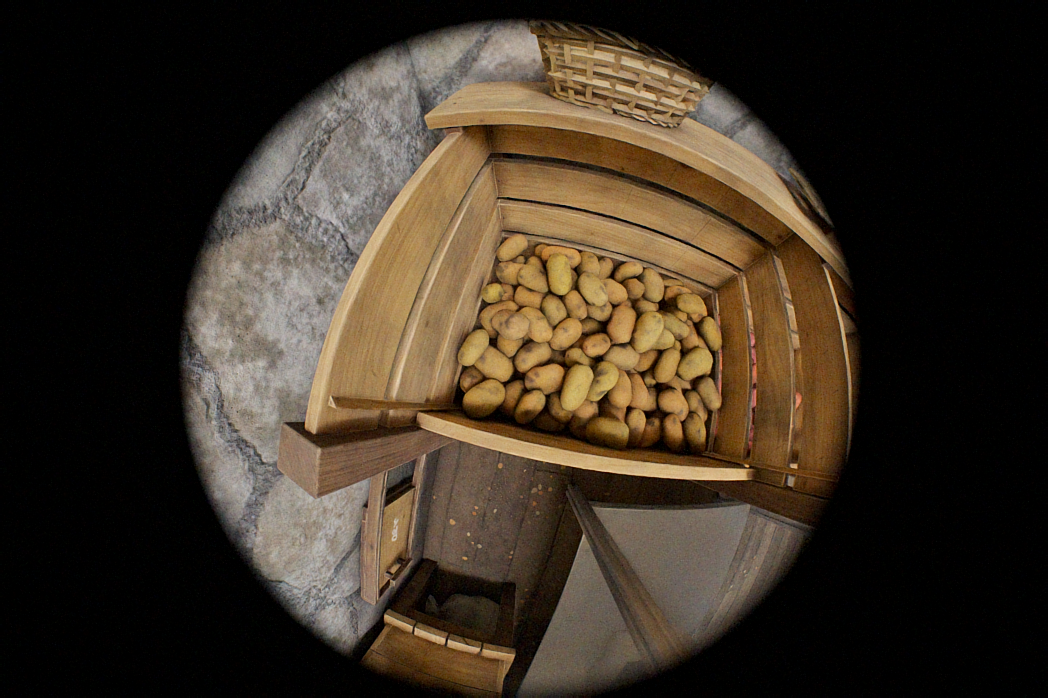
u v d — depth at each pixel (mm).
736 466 283
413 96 211
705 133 158
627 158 256
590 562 556
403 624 370
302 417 233
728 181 152
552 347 491
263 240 126
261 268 135
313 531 228
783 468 197
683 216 322
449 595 718
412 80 184
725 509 554
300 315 207
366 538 356
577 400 384
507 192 397
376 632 339
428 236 230
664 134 147
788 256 226
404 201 169
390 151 245
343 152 170
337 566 269
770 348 283
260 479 151
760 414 285
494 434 293
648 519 577
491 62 169
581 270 500
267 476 164
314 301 225
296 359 212
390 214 166
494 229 460
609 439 375
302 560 187
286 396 201
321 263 219
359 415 182
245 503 121
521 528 797
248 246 111
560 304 488
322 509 259
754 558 631
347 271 272
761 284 309
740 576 614
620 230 424
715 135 160
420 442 288
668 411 437
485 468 856
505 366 448
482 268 456
